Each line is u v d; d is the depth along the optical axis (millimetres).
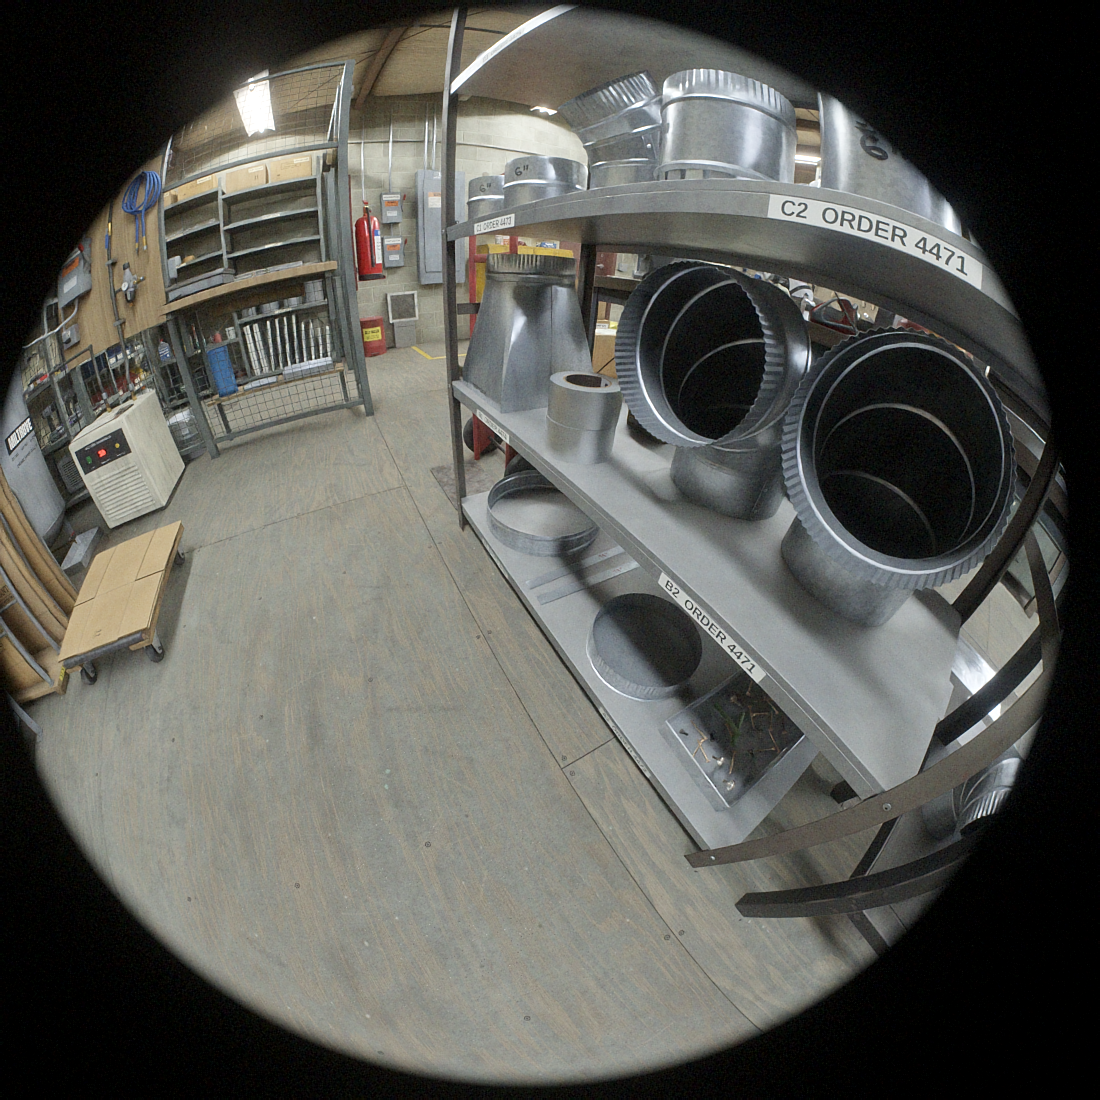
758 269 508
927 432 285
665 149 230
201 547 1130
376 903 454
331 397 2377
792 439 277
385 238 2848
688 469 525
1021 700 84
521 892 499
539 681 847
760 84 117
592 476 568
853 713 265
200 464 1637
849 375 272
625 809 622
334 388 2548
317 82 1097
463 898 484
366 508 1344
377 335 3286
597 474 574
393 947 393
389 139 2160
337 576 1069
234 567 1065
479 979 363
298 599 988
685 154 214
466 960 391
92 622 638
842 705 273
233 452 1732
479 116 2327
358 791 618
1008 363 172
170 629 840
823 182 158
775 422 345
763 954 345
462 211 2966
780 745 598
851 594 342
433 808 612
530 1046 247
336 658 854
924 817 260
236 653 822
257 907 384
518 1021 295
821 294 2184
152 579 799
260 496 1393
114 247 652
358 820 573
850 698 277
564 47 251
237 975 234
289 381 1727
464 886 501
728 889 474
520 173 425
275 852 485
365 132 2028
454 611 997
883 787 201
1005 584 1129
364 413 2107
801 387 238
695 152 206
